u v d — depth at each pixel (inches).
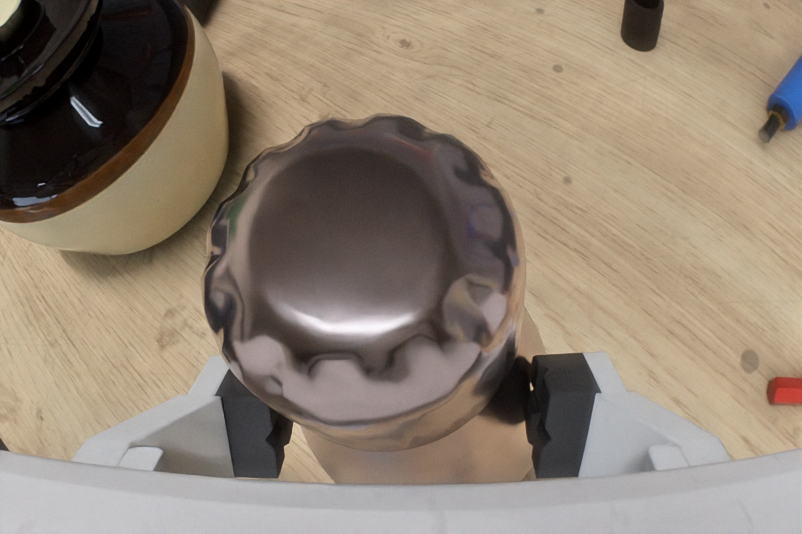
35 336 16.12
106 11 11.82
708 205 11.21
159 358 14.55
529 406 4.20
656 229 11.55
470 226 2.42
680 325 10.70
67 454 14.49
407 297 2.37
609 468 3.37
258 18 17.57
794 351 9.37
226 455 4.13
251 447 4.13
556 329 11.70
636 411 3.15
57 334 15.87
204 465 3.98
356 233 2.54
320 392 2.48
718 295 10.54
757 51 11.72
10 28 10.41
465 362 2.38
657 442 2.92
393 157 2.61
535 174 12.99
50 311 16.23
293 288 2.55
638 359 10.84
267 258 2.64
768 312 9.92
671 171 11.80
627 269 11.53
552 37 14.03
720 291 10.54
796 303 9.65
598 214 12.16
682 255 11.14
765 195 10.67
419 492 2.44
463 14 15.19
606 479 2.28
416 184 2.53
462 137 13.92
